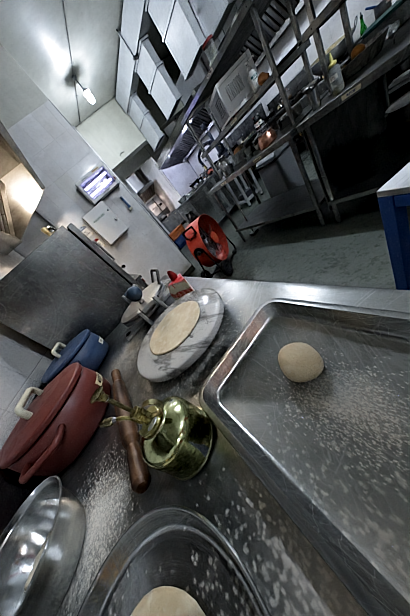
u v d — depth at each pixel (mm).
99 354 709
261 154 1676
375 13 2481
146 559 199
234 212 4405
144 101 4607
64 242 847
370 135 1748
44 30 2354
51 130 2327
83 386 438
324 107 1199
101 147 4393
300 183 2567
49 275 844
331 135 1520
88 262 902
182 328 391
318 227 1878
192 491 215
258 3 1257
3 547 277
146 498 245
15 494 387
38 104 2236
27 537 293
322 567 129
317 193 1882
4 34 2102
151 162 7419
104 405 455
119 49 3367
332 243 1598
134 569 200
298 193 2184
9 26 2083
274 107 4166
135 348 601
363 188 1450
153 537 208
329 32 3021
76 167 2499
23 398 422
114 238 2719
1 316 796
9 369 705
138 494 256
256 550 154
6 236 1689
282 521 155
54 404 382
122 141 4555
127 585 195
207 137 5833
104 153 4440
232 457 211
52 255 836
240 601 142
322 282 1396
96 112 4238
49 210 2456
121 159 4612
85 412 413
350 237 1510
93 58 3170
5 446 391
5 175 1876
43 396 443
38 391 474
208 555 170
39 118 2261
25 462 360
